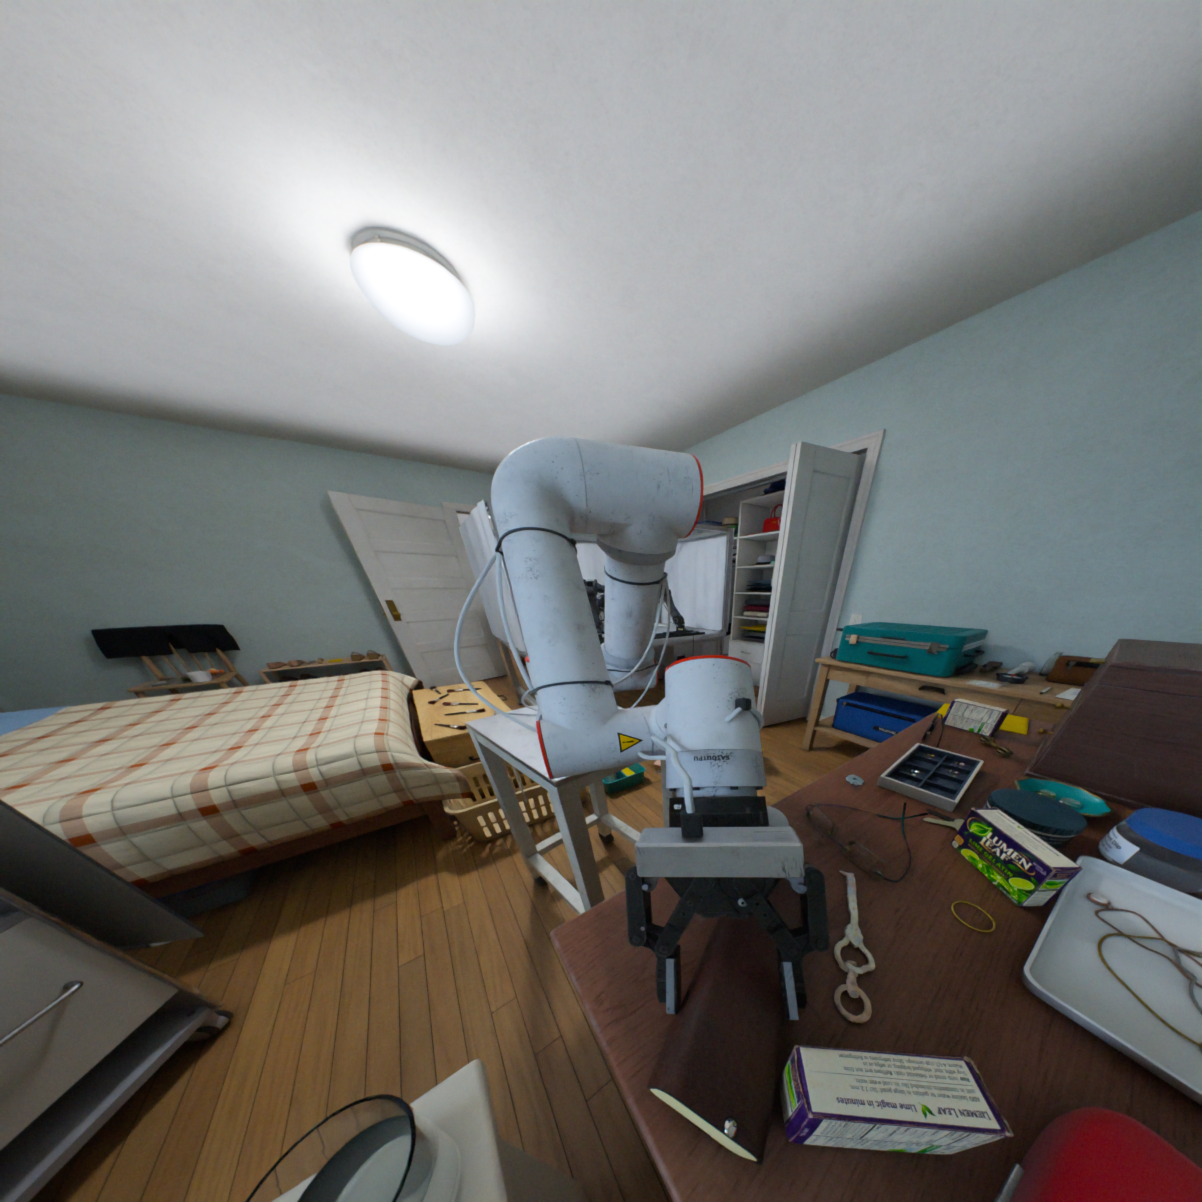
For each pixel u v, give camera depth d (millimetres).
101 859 815
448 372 1617
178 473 2166
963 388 1373
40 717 1365
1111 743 440
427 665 3199
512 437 2325
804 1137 168
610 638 629
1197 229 940
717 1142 179
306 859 1260
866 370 1585
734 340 1414
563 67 669
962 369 1358
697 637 2510
